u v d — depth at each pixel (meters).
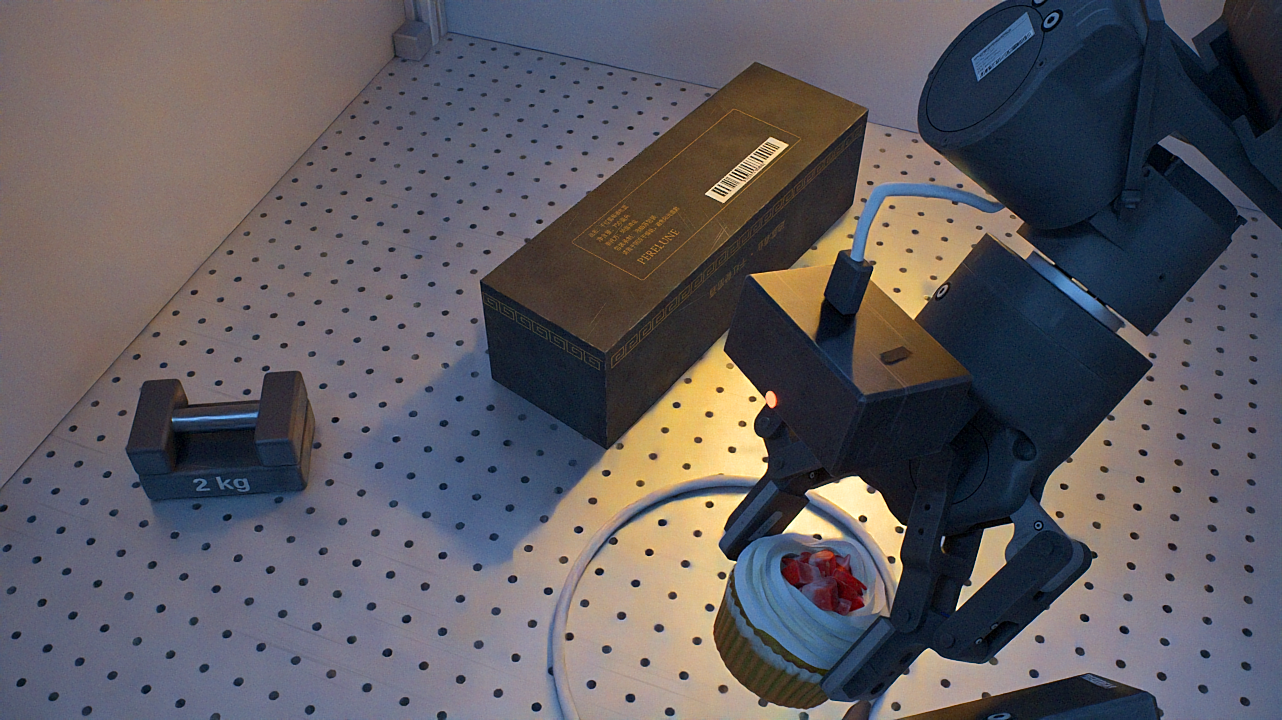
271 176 1.034
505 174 1.054
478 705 0.707
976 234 1.000
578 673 0.721
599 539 0.780
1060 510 0.805
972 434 0.425
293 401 0.798
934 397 0.360
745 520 0.482
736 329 0.393
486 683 0.716
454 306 0.939
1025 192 0.381
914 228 1.005
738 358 0.395
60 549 0.780
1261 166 0.357
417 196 1.033
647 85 1.149
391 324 0.925
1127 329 0.924
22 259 0.779
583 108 1.123
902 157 1.073
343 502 0.808
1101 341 0.392
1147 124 0.356
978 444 0.423
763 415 0.489
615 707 0.706
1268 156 0.354
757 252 0.899
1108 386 0.401
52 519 0.797
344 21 1.079
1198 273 0.401
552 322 0.786
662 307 0.806
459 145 1.083
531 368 0.839
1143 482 0.825
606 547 0.784
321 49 1.055
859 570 0.474
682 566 0.783
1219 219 0.390
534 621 0.749
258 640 0.735
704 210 0.865
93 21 0.783
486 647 0.733
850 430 0.350
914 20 1.021
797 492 0.485
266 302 0.942
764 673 0.454
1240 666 0.723
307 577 0.767
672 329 0.836
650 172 0.895
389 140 1.088
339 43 1.081
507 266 0.823
